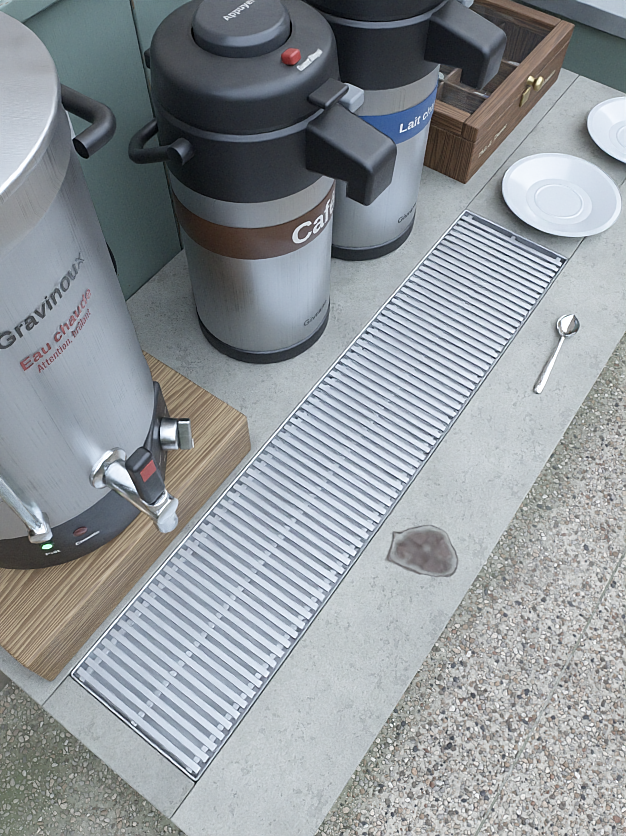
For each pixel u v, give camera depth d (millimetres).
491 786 1307
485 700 1385
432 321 851
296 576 692
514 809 1287
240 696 639
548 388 802
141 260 858
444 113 908
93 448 511
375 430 775
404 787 1307
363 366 849
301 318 767
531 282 916
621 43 1095
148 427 588
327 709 630
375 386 804
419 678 1407
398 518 722
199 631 690
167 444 623
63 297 405
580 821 1276
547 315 855
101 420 502
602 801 1292
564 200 945
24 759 1329
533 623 1461
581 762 1326
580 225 916
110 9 624
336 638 661
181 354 826
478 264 931
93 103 464
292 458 786
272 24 530
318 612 676
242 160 566
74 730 620
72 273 406
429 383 806
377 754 1336
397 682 641
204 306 769
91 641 660
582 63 1155
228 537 740
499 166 990
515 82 942
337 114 567
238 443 719
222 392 799
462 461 755
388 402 797
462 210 946
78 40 614
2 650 655
